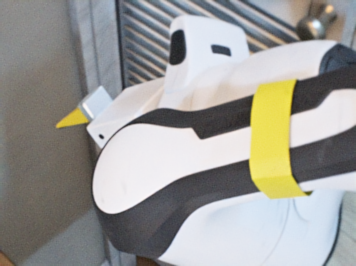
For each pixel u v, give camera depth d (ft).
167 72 2.462
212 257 2.007
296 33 3.189
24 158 4.338
